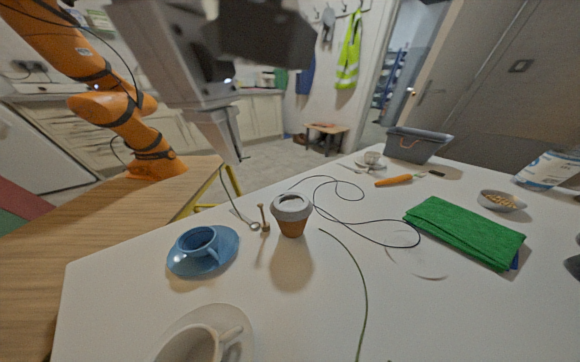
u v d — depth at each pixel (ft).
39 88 3.864
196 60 0.418
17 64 4.240
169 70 0.405
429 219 1.234
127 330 0.720
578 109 3.184
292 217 0.895
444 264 1.008
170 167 2.256
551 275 0.963
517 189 1.733
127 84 1.710
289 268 0.968
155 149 2.045
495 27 2.946
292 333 0.722
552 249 1.114
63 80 4.856
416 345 0.697
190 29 0.392
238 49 0.338
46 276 1.156
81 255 1.294
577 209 1.475
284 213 0.887
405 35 15.484
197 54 0.408
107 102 1.506
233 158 0.677
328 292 0.863
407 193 1.633
